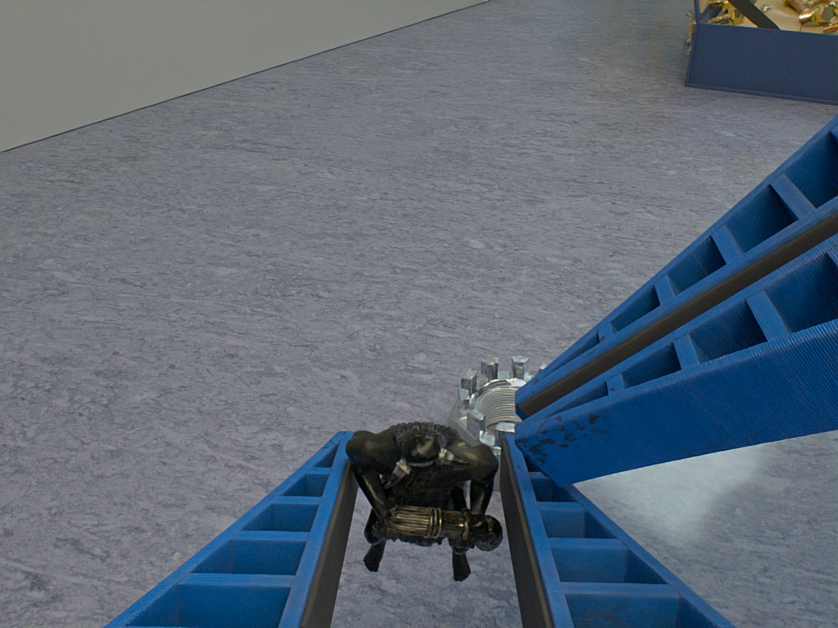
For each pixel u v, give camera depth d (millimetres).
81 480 302
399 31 825
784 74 608
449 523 146
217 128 610
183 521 283
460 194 496
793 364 102
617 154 538
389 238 452
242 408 333
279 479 298
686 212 464
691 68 640
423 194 498
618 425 122
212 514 285
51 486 300
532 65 711
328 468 150
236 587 109
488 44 772
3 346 378
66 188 527
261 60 722
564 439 129
